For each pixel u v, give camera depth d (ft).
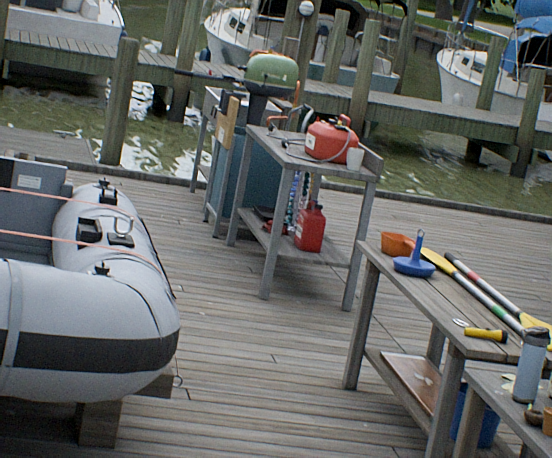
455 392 17.965
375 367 21.594
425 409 19.667
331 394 21.921
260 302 26.805
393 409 21.748
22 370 14.235
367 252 22.004
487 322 18.766
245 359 22.898
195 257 29.506
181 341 23.228
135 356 15.144
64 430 18.254
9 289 14.230
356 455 19.398
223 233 32.463
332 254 27.938
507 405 15.621
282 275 29.364
